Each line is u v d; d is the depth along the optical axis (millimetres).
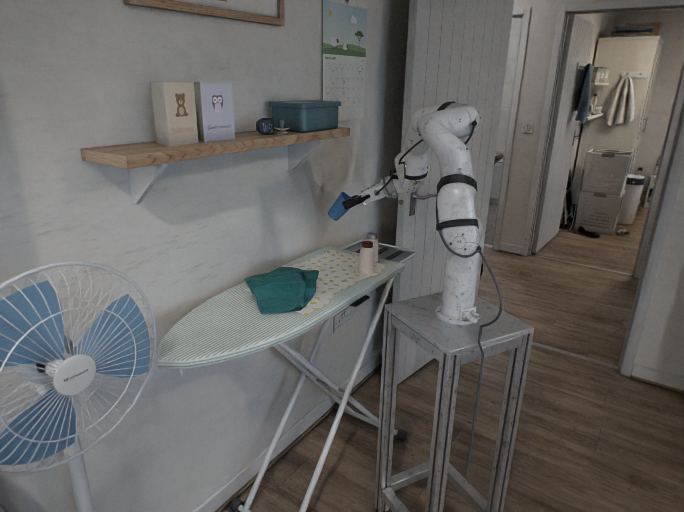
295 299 1449
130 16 1171
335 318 2252
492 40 2436
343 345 2387
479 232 1294
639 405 2453
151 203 1326
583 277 4060
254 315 1402
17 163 1034
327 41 1791
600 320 3327
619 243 4938
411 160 1558
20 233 1068
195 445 1666
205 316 1392
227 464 1831
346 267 1770
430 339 1341
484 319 1445
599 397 2511
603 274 4130
